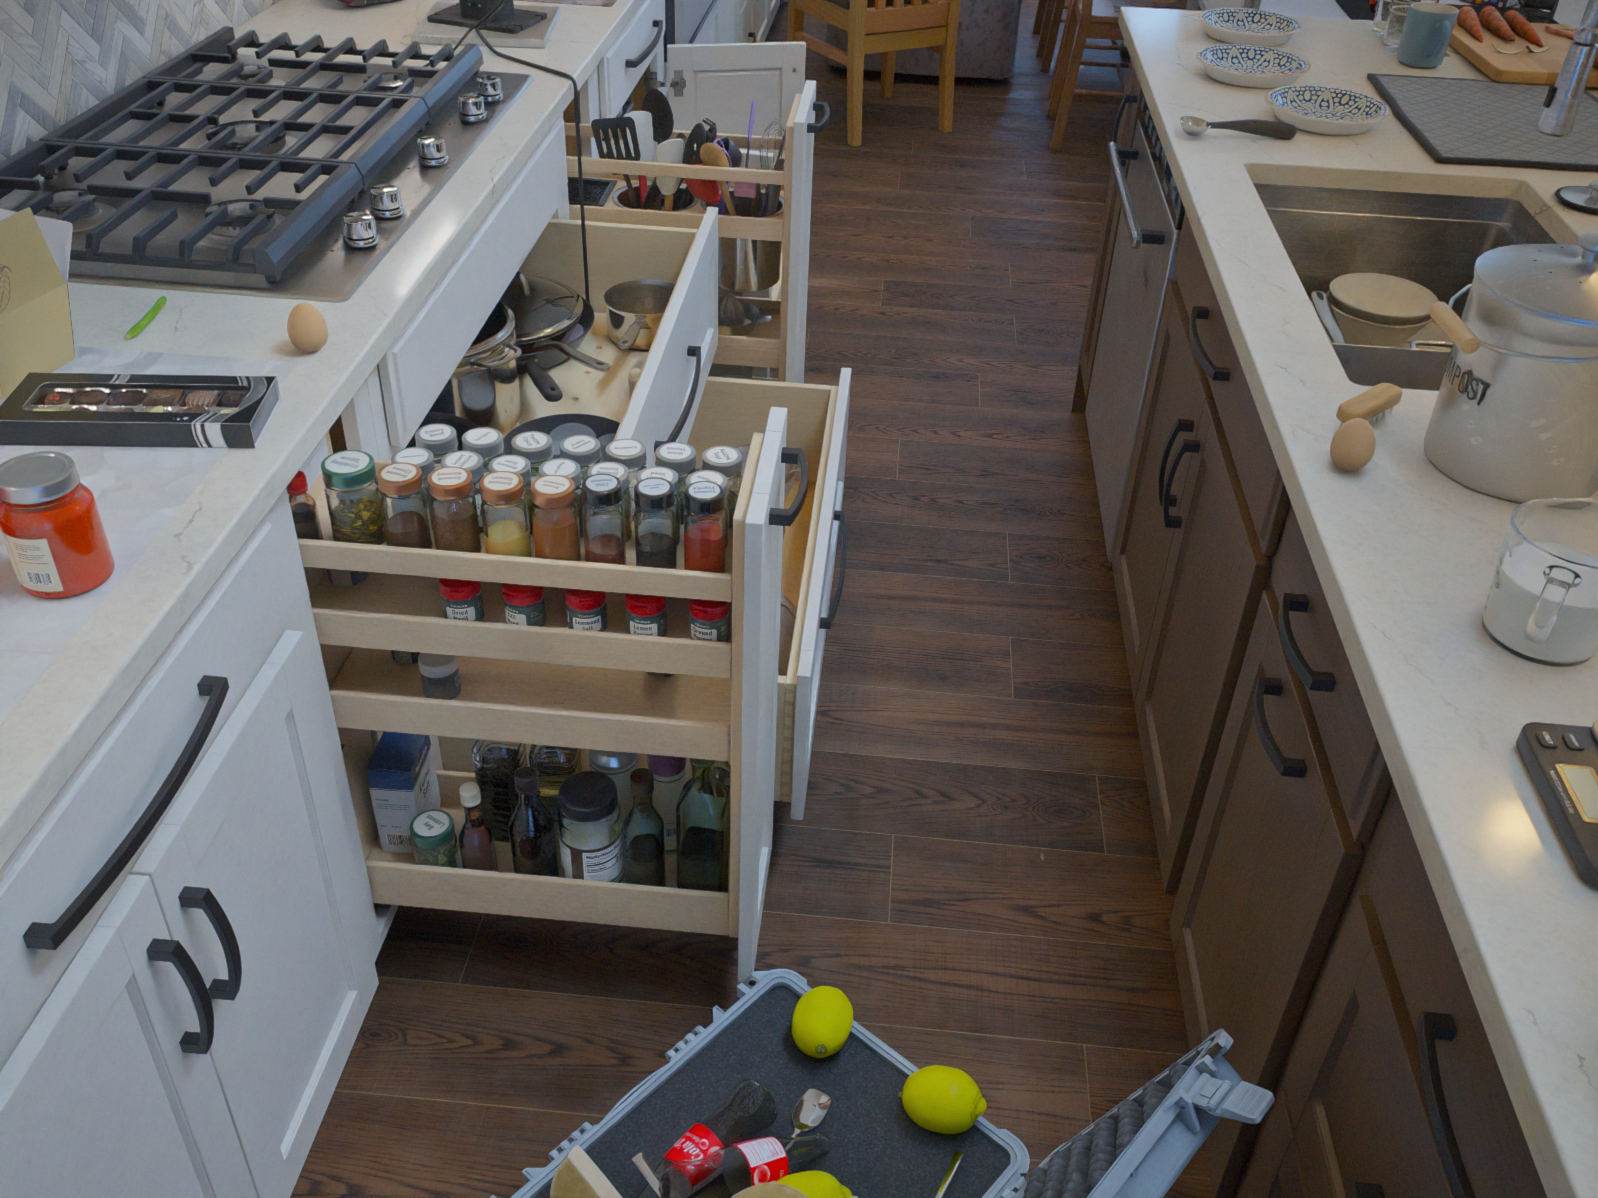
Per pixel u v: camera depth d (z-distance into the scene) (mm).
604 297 2480
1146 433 2417
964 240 4279
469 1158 1765
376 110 2035
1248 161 2163
